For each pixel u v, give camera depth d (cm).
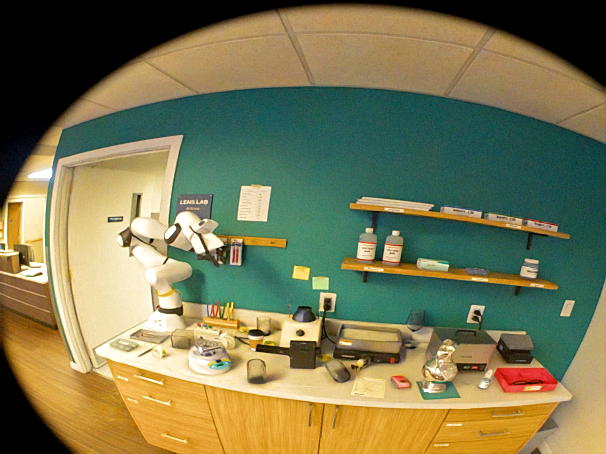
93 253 183.6
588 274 135.4
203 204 133.7
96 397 151.4
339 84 111.8
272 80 106.3
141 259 124.5
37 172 244.0
